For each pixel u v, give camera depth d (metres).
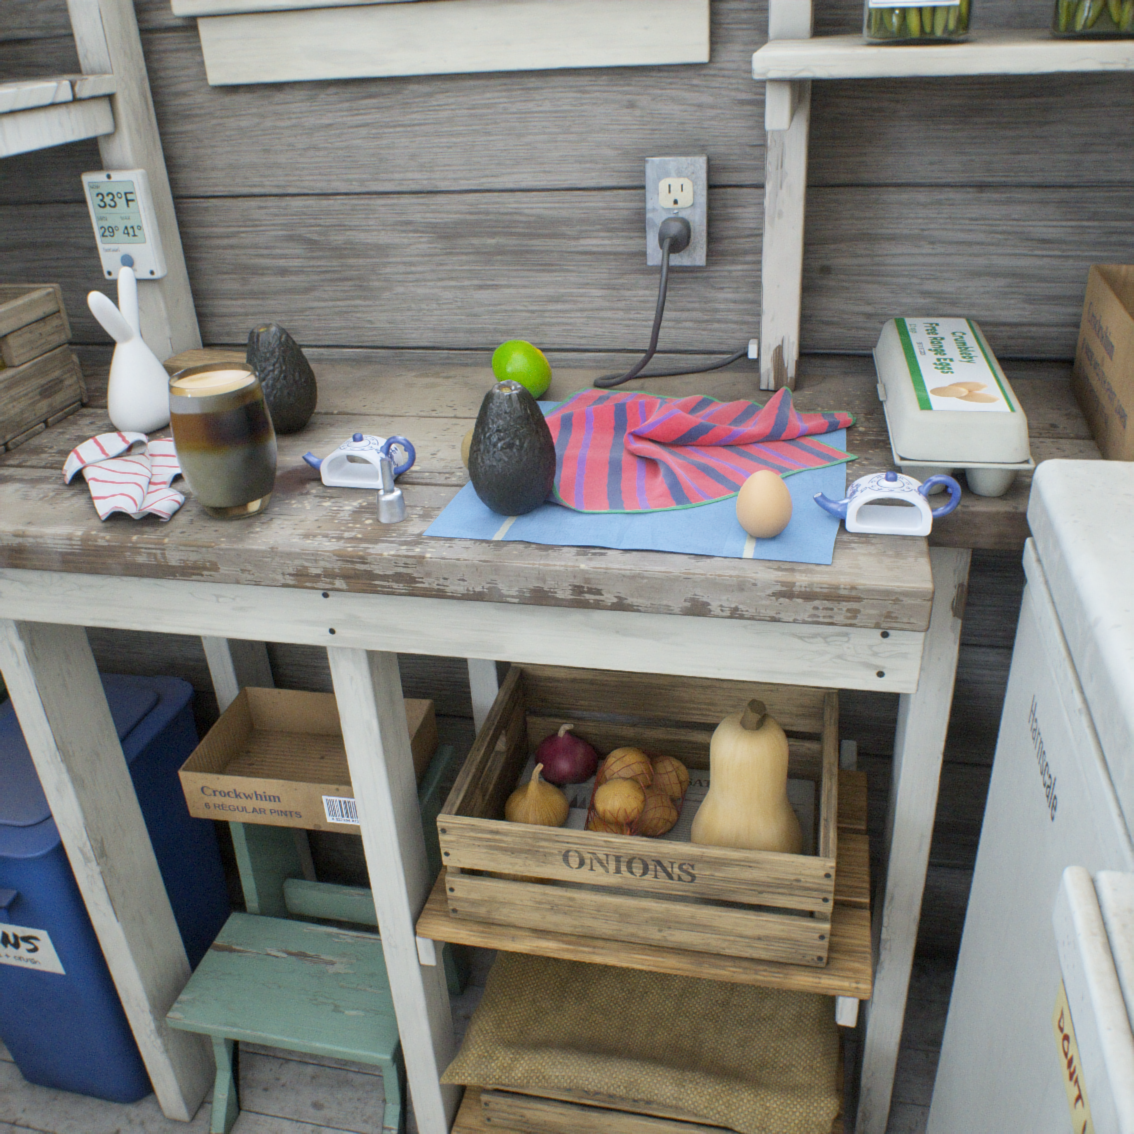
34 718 1.073
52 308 1.122
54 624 1.072
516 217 1.177
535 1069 1.169
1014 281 1.094
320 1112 1.383
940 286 1.113
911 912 1.115
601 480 0.926
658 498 0.885
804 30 0.946
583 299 1.204
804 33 0.947
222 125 1.200
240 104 1.184
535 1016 1.257
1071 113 1.012
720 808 1.033
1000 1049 0.791
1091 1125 0.546
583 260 1.183
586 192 1.148
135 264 1.179
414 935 1.103
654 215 1.103
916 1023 1.455
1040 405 1.038
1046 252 1.074
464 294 1.232
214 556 0.868
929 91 1.030
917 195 1.076
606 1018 1.265
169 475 0.974
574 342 1.230
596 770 1.279
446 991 1.220
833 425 0.997
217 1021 1.263
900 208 1.086
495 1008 1.241
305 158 1.197
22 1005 1.330
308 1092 1.409
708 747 1.256
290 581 0.863
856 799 1.223
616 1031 1.247
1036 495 0.769
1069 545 0.673
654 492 0.897
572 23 1.057
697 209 1.091
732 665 0.839
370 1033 1.239
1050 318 1.103
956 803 1.411
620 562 0.798
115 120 1.126
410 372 1.229
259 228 1.249
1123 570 0.629
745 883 0.983
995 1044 0.810
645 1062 1.169
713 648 0.835
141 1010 1.275
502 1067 1.174
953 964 1.538
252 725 1.410
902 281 1.119
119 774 1.191
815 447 0.968
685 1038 1.232
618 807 1.111
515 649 0.877
